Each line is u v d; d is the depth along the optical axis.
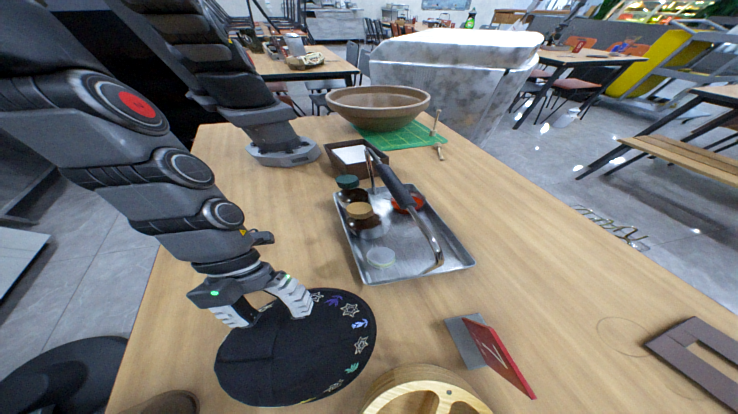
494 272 0.338
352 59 1.720
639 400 0.232
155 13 0.250
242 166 0.536
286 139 0.484
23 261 0.961
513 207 0.443
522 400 0.230
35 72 0.093
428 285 0.321
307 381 0.201
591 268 0.345
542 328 0.281
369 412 0.188
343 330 0.246
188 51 0.298
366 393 0.226
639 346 0.268
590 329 0.281
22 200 1.349
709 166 1.044
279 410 0.223
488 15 6.203
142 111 0.119
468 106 1.028
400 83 0.992
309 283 0.321
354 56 1.664
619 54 1.712
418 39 0.846
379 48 0.876
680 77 1.970
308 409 0.223
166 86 1.316
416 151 0.599
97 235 1.163
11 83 0.093
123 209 0.135
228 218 0.161
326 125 0.711
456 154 0.590
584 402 0.230
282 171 0.523
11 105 0.097
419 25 3.244
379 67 0.942
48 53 0.092
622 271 0.342
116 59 1.099
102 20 1.016
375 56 0.910
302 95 2.823
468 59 0.842
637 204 1.393
